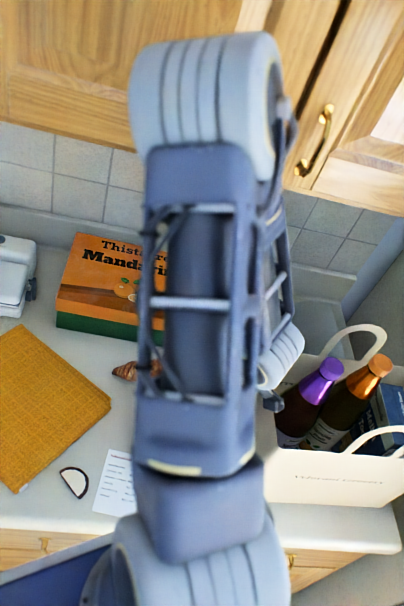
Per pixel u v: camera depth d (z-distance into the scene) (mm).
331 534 882
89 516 788
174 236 349
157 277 1040
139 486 359
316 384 736
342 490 863
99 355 988
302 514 891
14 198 1051
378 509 941
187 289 343
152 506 340
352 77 558
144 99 327
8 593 479
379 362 750
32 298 1001
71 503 793
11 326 974
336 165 645
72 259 1006
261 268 377
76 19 511
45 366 923
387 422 825
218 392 349
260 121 315
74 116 589
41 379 903
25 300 999
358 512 925
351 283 1246
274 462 753
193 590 339
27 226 1091
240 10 507
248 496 350
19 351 928
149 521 350
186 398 340
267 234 451
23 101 574
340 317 1265
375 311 1214
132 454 381
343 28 519
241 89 305
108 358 989
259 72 306
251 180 331
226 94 309
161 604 328
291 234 1139
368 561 1071
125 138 611
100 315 964
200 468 330
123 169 1002
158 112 326
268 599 358
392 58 551
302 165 638
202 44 323
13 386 881
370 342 1212
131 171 1006
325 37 545
